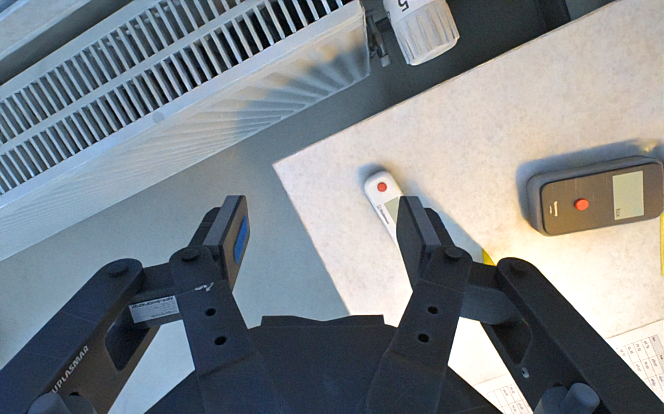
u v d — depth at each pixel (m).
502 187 0.380
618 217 0.348
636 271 0.389
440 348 0.074
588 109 0.351
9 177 0.375
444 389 0.072
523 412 0.451
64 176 0.374
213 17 0.383
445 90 0.360
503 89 0.354
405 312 0.082
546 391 0.079
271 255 1.261
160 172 0.794
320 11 0.523
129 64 0.329
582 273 0.396
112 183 0.607
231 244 0.124
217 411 0.059
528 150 0.367
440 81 1.051
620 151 0.358
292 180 0.401
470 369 0.443
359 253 0.417
